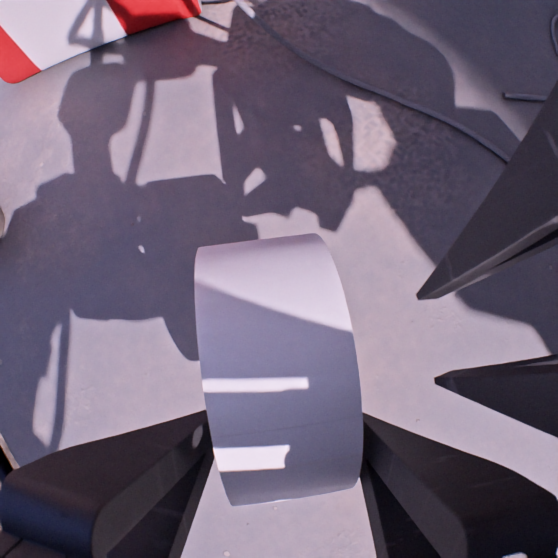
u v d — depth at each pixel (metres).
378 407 0.201
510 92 0.227
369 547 0.187
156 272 0.222
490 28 0.238
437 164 0.221
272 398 0.092
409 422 0.198
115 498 0.057
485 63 0.232
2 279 0.229
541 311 0.202
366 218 0.218
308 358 0.094
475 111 0.226
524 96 0.222
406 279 0.211
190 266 0.221
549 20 0.239
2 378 0.218
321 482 0.101
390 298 0.210
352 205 0.220
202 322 0.097
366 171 0.223
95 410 0.211
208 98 0.239
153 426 0.096
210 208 0.226
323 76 0.236
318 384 0.093
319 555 0.188
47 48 0.234
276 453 0.093
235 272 0.106
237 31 0.248
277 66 0.240
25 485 0.053
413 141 0.225
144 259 0.223
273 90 0.237
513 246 0.066
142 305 0.219
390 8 0.245
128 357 0.215
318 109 0.232
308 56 0.225
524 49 0.234
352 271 0.214
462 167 0.220
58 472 0.060
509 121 0.223
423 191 0.219
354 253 0.216
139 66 0.249
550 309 0.202
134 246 0.225
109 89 0.248
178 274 0.220
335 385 0.093
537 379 0.061
